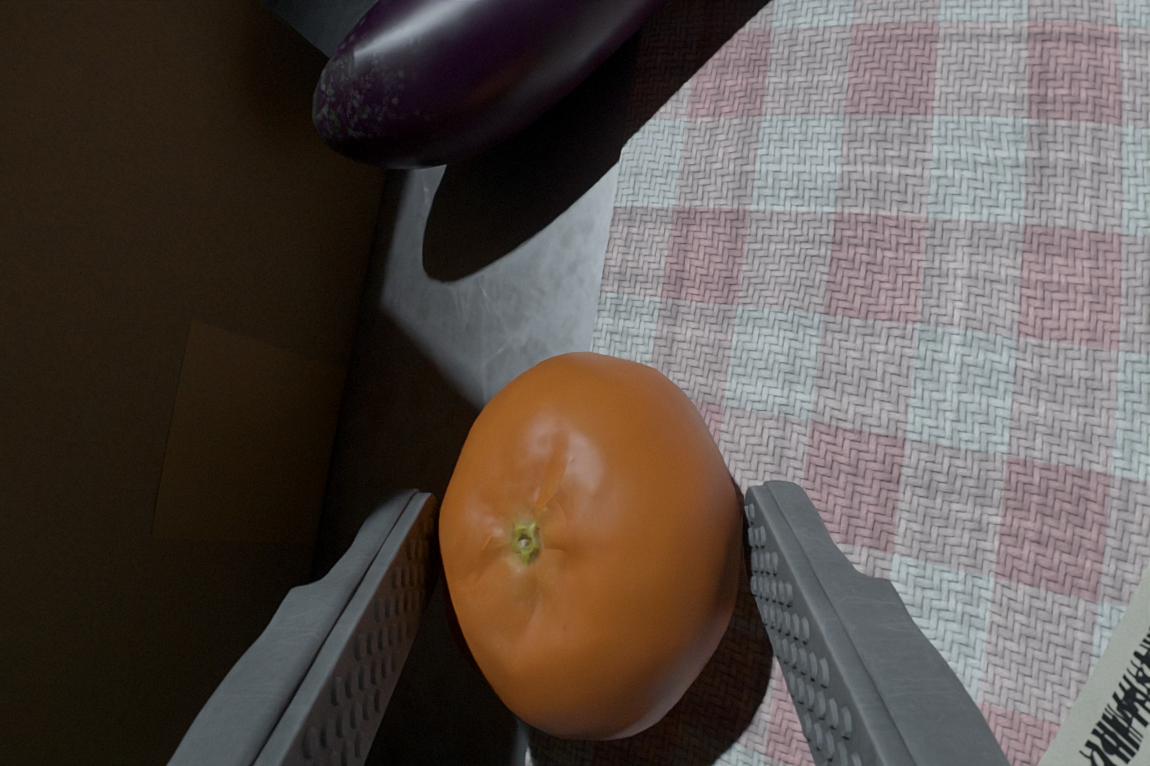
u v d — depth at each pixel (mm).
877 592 87
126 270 142
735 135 157
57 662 134
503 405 118
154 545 155
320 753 74
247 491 179
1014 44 129
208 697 172
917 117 137
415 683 178
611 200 173
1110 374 112
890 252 135
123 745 149
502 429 115
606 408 109
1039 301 120
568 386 114
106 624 144
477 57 148
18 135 117
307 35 253
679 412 115
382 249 211
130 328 145
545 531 106
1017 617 114
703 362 151
